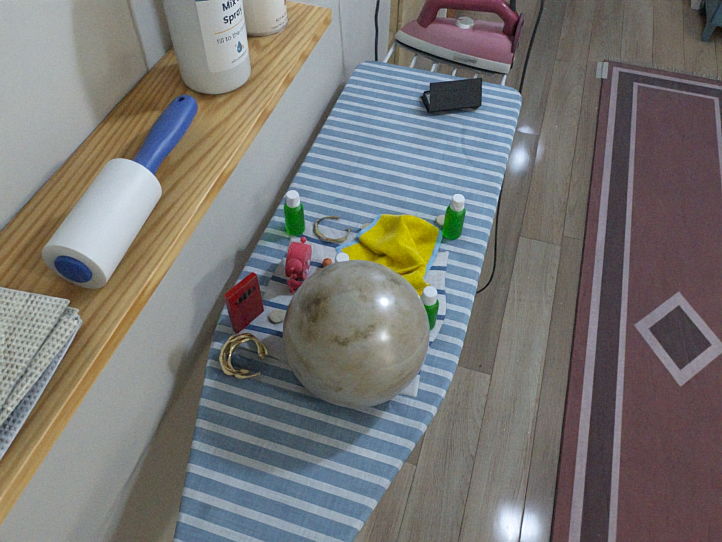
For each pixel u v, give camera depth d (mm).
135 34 643
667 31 3135
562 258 2174
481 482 1669
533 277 2118
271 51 707
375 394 767
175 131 563
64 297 485
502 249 2196
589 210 2316
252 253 1033
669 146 2557
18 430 409
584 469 1690
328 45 1273
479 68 1385
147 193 510
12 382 404
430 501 1636
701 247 2208
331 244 1045
